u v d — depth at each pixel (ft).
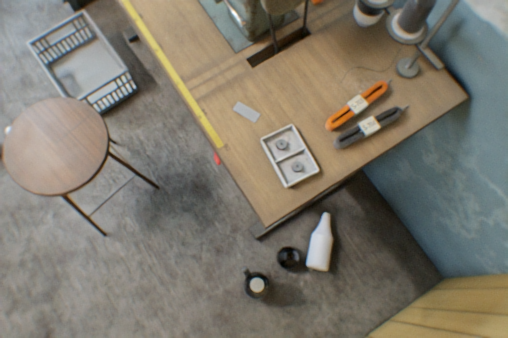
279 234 5.242
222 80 3.088
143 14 3.252
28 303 4.995
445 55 3.099
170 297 5.019
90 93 5.172
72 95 5.777
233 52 3.157
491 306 3.409
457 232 4.283
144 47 6.026
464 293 4.123
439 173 3.999
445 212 4.281
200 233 5.243
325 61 3.136
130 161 5.520
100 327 4.919
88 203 5.353
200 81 3.085
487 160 3.308
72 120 3.913
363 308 4.990
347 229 5.264
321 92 3.061
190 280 5.077
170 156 5.542
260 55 3.231
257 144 2.941
